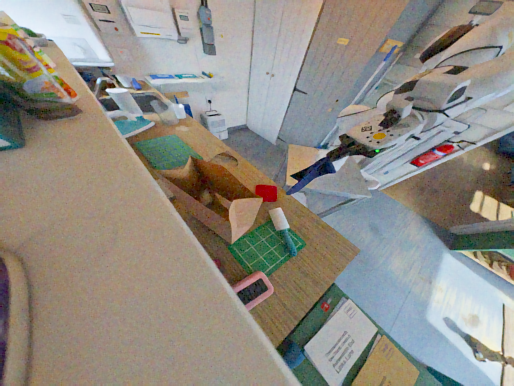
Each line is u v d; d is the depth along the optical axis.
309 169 0.371
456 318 1.128
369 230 1.557
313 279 0.450
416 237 1.573
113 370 0.079
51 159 0.168
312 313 0.438
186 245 0.126
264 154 2.217
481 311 1.182
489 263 1.407
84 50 0.931
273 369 0.087
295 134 1.922
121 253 0.116
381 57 1.084
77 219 0.128
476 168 2.772
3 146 0.164
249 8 1.367
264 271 0.446
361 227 1.569
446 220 1.792
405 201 1.920
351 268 1.275
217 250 0.471
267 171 1.972
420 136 1.365
